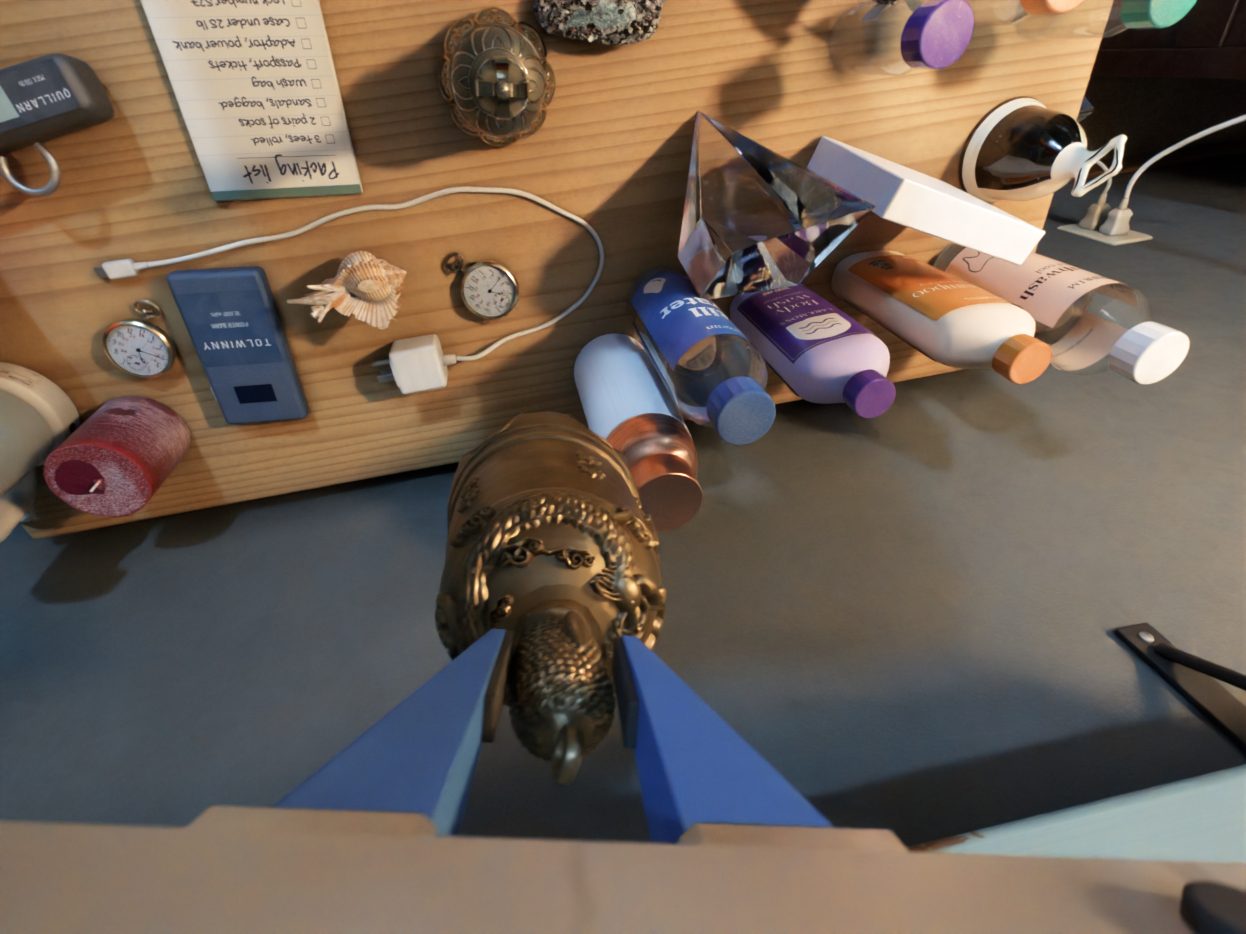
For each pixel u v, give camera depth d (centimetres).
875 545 46.0
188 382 50.0
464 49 34.7
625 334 54.1
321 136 41.5
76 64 35.9
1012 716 34.0
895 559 44.6
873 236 52.8
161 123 40.0
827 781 32.2
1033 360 38.2
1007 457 53.0
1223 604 38.4
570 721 10.5
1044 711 34.0
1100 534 44.4
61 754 38.8
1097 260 87.9
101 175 41.1
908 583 42.6
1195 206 102.9
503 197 46.1
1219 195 106.4
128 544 56.7
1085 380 61.8
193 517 59.2
